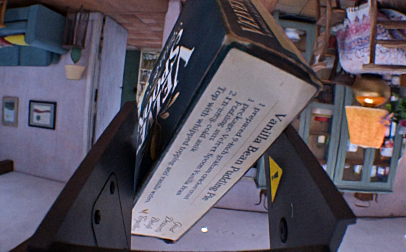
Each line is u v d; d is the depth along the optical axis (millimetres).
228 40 64
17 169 3909
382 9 1341
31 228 2329
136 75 6689
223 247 2540
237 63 68
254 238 2768
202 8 95
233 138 86
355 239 2715
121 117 96
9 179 3511
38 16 2841
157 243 2501
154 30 4575
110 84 4201
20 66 3777
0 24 2580
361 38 1503
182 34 109
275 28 89
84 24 3616
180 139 84
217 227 2993
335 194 54
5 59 3454
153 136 100
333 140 2991
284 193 82
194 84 76
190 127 81
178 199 108
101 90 3883
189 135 84
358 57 1550
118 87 4572
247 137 86
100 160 70
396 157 2921
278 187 87
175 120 84
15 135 3868
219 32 70
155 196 105
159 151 90
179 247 2472
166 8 3337
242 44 65
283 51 72
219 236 2773
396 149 2916
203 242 2615
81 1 3109
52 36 3207
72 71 3352
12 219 2402
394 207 3325
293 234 71
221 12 77
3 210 2540
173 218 119
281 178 84
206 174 98
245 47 66
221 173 98
